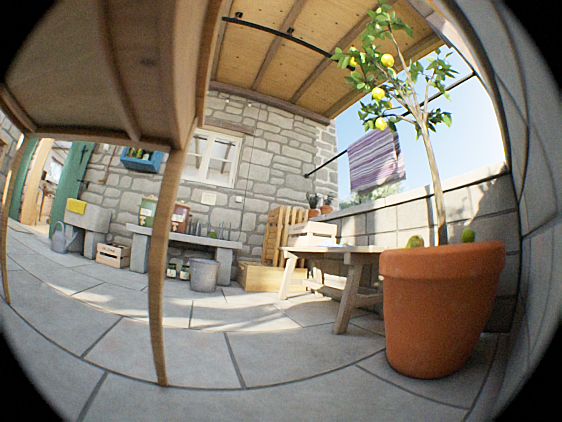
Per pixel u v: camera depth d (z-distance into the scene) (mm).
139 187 1826
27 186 908
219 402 261
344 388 336
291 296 1574
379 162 1397
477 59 127
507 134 232
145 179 1878
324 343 659
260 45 1769
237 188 2316
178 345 491
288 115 2853
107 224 1518
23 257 323
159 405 182
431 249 358
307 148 2851
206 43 223
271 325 859
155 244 339
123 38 112
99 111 247
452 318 269
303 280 1504
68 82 133
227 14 1215
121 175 1753
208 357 468
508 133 226
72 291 477
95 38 79
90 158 1558
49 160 3147
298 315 1052
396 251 468
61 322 232
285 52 1862
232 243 1787
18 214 744
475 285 253
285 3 1133
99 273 944
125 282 1002
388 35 578
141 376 254
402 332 380
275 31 1382
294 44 1714
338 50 718
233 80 2455
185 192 2044
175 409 190
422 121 593
